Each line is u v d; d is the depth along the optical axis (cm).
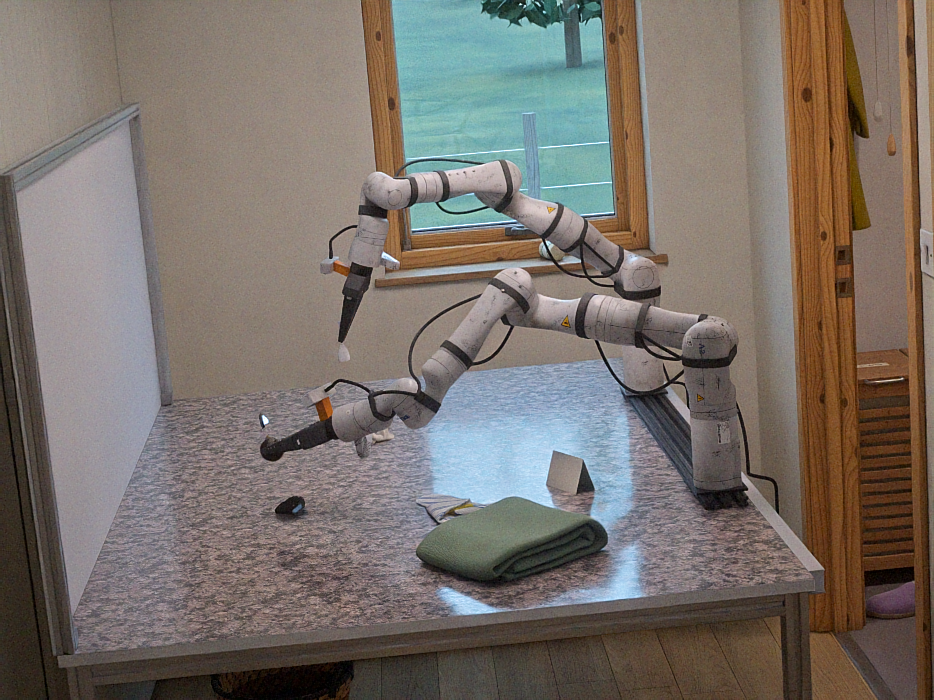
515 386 459.2
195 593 318.3
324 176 509.9
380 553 332.5
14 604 347.2
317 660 297.3
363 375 522.3
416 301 518.5
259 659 297.3
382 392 348.2
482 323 353.3
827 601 471.5
